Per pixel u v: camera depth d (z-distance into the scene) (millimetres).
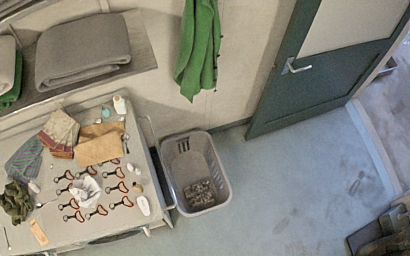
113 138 1343
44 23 899
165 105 1740
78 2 888
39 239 1160
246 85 1859
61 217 1215
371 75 2210
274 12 1292
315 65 1580
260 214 2122
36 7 533
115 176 1308
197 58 1147
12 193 1203
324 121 2460
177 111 1858
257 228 2077
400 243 1797
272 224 2090
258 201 2163
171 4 1061
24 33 891
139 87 1484
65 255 1940
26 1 519
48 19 892
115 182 1296
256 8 1232
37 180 1284
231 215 2117
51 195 1256
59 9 877
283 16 1338
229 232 2064
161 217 1237
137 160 1344
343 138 2395
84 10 931
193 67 1195
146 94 1564
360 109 2526
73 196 1260
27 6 523
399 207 1928
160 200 1450
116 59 841
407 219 1879
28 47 927
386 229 1963
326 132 2416
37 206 1225
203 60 1158
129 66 886
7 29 829
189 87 1323
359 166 2287
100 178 1301
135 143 1379
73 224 1205
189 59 1183
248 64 1640
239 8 1201
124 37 896
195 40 1071
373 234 2003
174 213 2116
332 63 1633
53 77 814
